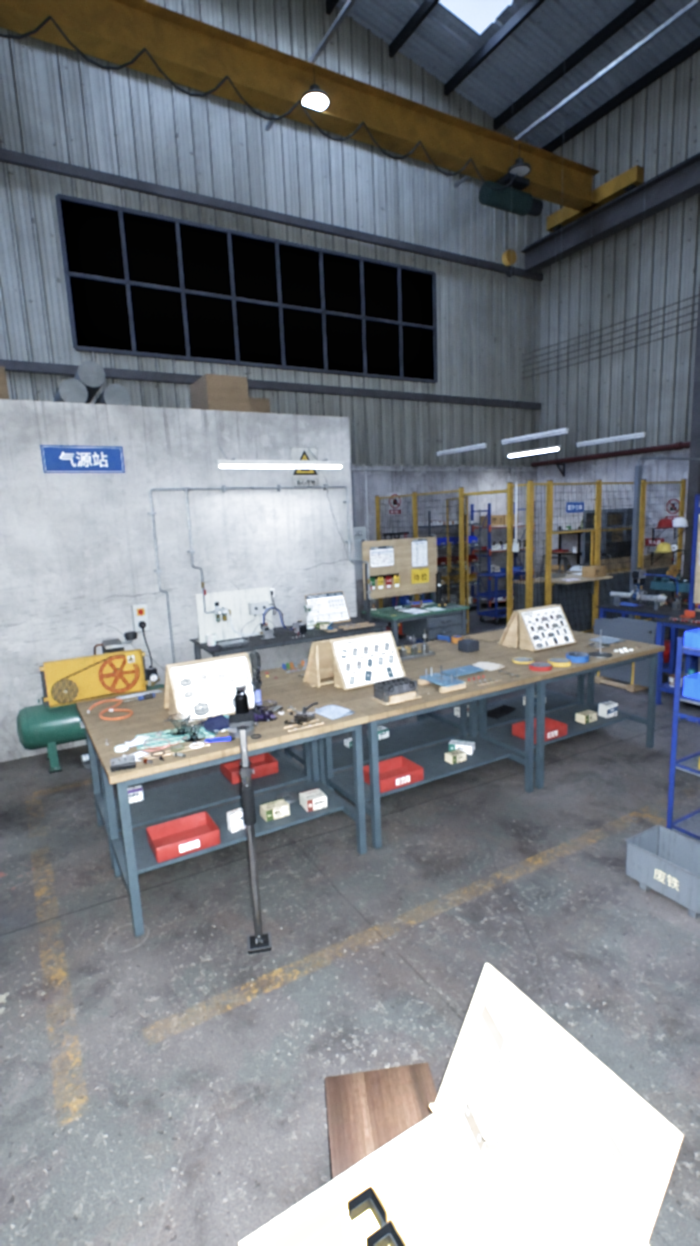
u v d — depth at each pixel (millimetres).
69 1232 1588
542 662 4016
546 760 4443
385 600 10885
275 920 2793
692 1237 1519
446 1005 2268
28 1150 1803
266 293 9087
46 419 4700
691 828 3168
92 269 7885
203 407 5663
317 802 3375
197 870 3223
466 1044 1276
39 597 4844
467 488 11494
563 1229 1014
